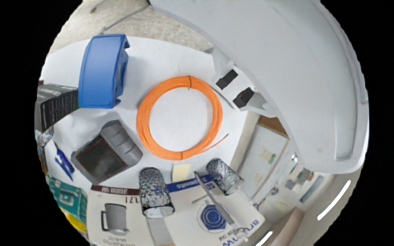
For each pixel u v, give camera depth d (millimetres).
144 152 240
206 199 275
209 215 217
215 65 73
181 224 177
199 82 233
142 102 188
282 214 2016
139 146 229
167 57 195
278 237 812
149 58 177
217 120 315
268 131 1618
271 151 1525
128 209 168
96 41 54
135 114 203
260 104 75
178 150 290
